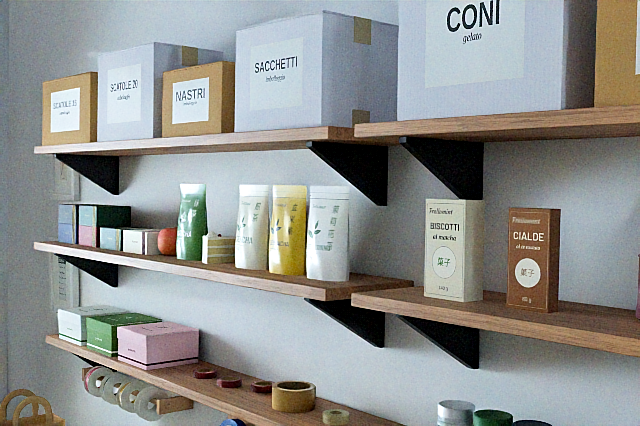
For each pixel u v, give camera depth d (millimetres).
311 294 1537
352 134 1538
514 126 1186
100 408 2763
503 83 1216
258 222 1821
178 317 2372
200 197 2027
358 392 1794
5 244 3407
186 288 2337
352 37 1583
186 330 2216
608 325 1145
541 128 1163
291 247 1723
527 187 1456
